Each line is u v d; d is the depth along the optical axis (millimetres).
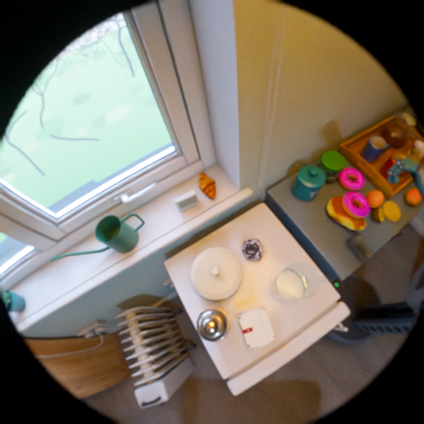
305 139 693
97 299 824
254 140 548
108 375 1090
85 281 654
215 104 516
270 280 689
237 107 427
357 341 1046
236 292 686
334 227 720
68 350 935
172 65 432
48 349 810
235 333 631
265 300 663
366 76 565
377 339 1193
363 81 581
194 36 394
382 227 693
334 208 687
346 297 1161
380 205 731
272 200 845
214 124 601
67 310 752
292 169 838
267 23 297
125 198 654
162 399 734
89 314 913
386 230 686
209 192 712
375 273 1387
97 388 936
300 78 444
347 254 672
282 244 738
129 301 1068
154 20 334
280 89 443
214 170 786
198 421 1125
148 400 735
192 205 712
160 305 1469
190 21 362
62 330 895
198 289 633
